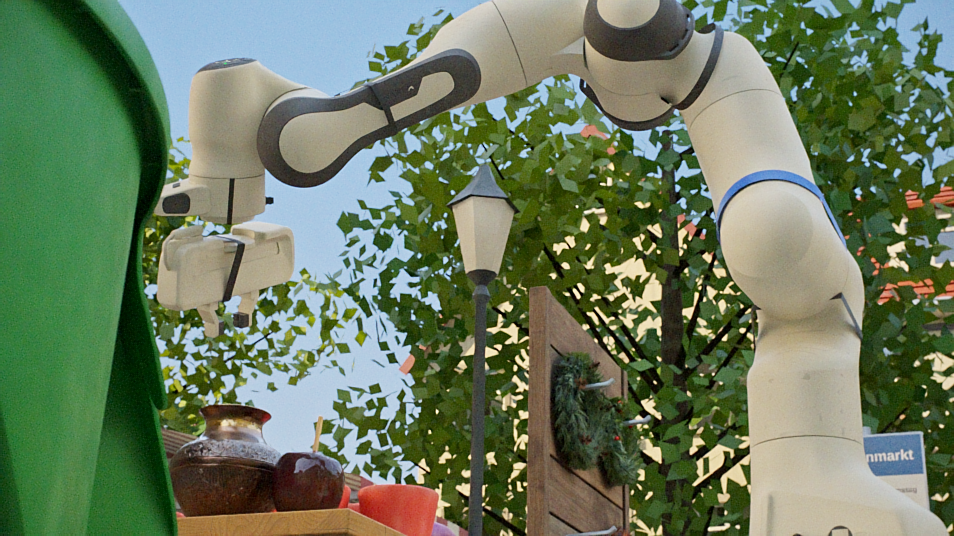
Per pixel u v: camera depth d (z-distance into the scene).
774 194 1.414
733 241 1.411
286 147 1.555
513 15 1.639
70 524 0.569
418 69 1.588
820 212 1.435
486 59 1.626
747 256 1.399
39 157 0.531
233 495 1.704
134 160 0.643
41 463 0.530
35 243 0.526
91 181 0.575
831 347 1.447
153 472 0.765
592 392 3.847
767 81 1.564
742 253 1.402
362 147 1.586
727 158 1.519
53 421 0.541
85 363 0.576
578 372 3.703
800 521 1.340
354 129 1.574
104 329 0.605
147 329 0.736
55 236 0.541
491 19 1.640
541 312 3.677
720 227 1.492
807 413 1.389
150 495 0.760
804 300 1.438
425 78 1.590
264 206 1.686
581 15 1.647
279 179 1.588
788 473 1.373
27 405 0.518
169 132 0.665
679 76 1.588
